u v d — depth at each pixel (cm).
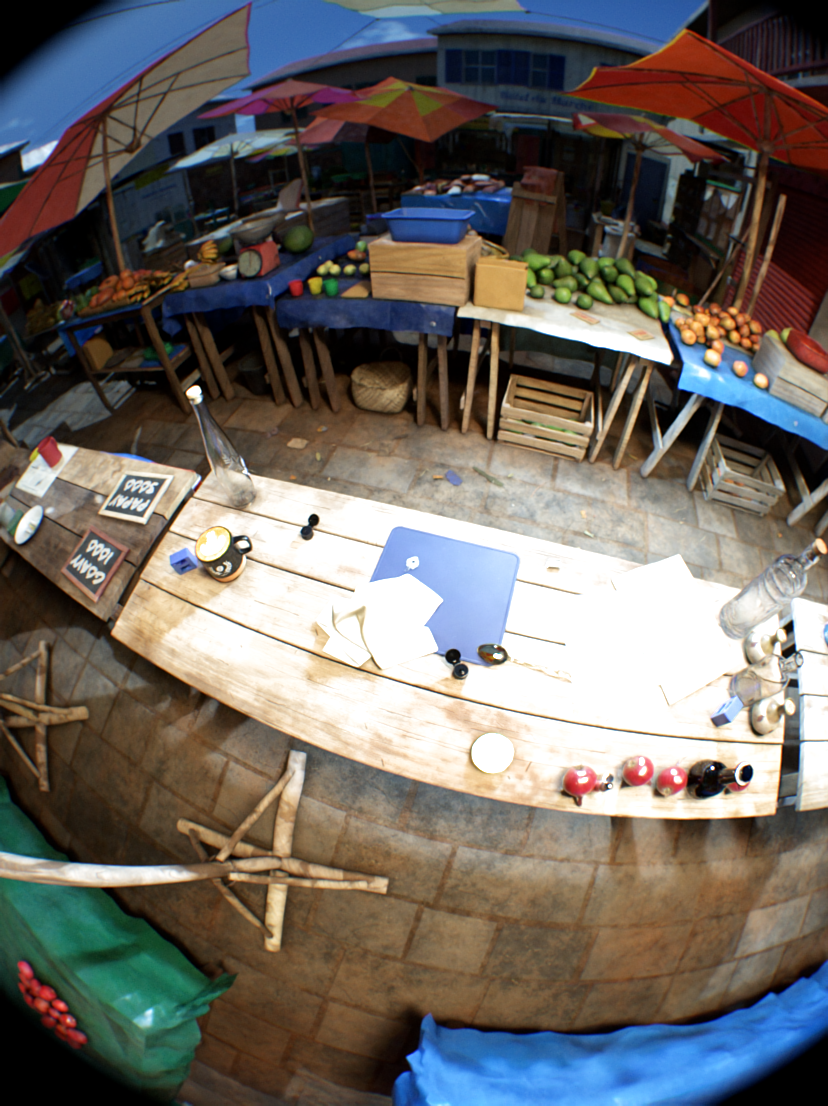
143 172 349.0
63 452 108.3
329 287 158.8
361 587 77.8
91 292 177.6
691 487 191.2
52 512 90.9
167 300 170.2
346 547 84.9
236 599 77.5
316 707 65.8
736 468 199.6
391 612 72.5
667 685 66.2
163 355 194.6
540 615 76.1
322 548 84.8
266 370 226.4
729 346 152.5
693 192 366.0
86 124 58.0
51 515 90.1
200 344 206.9
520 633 74.3
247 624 74.4
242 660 70.1
